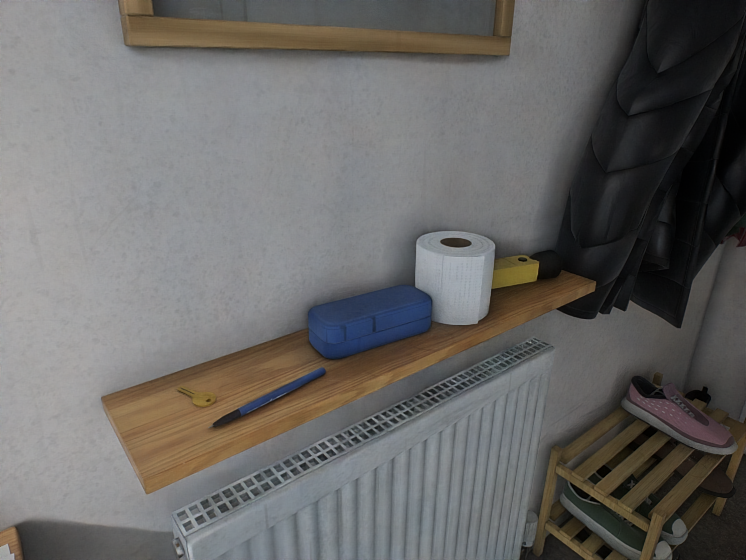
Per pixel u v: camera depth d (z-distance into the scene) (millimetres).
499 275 798
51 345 501
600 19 888
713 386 1820
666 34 769
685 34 757
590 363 1307
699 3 754
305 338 667
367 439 728
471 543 1013
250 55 534
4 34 408
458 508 931
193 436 491
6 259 456
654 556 1193
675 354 1714
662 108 762
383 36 604
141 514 623
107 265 511
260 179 585
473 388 849
